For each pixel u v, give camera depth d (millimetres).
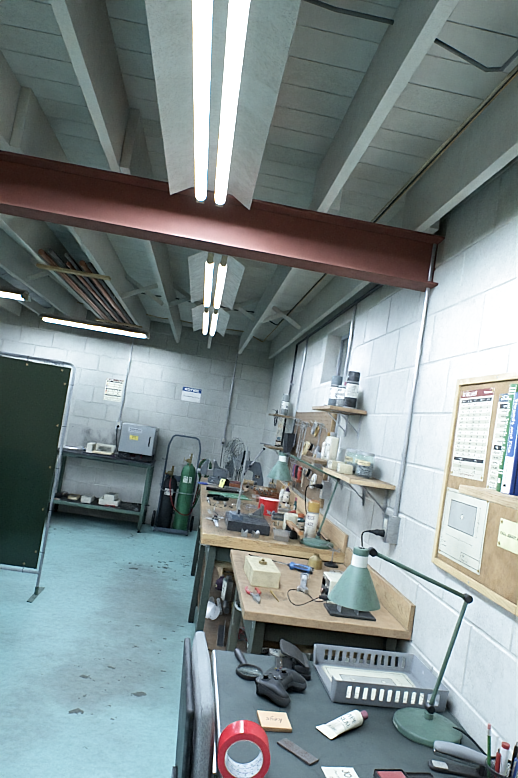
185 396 7412
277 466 3033
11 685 2837
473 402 1807
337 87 1821
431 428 2137
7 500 4154
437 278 2321
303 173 2475
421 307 2450
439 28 1175
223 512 3606
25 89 2113
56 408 4212
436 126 1950
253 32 1237
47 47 1847
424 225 2238
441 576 1860
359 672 1813
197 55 1258
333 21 1529
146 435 6813
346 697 1594
